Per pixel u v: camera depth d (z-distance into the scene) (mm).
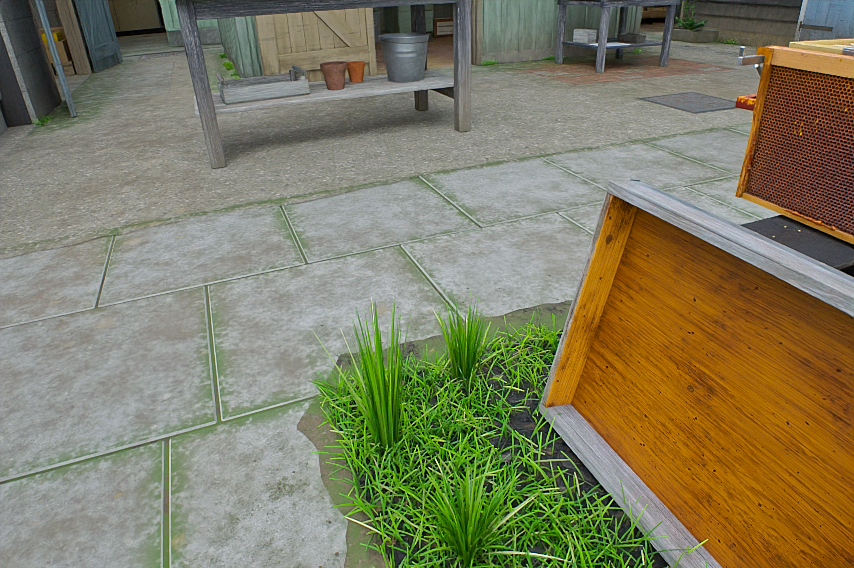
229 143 2929
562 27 4829
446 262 1626
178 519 873
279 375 1194
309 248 1749
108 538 844
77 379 1198
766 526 685
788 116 765
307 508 888
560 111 3302
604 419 964
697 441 784
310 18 4175
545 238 1746
